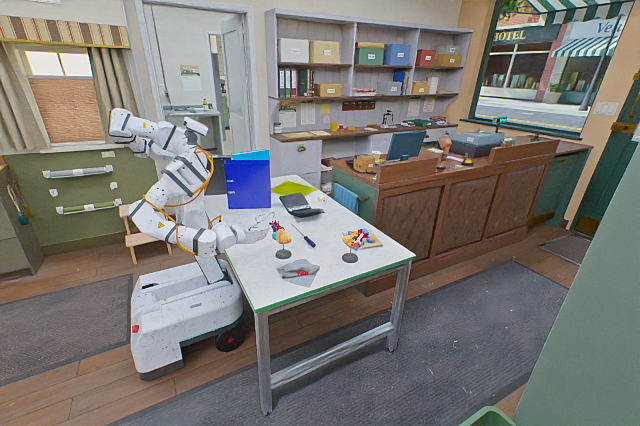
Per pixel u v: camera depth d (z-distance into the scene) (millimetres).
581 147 3049
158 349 1615
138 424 1501
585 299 772
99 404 1590
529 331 2089
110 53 2401
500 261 2849
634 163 653
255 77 3205
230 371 1763
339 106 3776
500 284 2535
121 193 2851
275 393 1647
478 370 1806
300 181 2622
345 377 1739
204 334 1723
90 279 2483
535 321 2173
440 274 2643
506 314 2225
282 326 2072
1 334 1978
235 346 1880
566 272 2723
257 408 1574
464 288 2475
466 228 2652
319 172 3602
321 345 1932
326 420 1529
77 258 2742
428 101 4419
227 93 4046
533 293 2445
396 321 1787
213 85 5547
